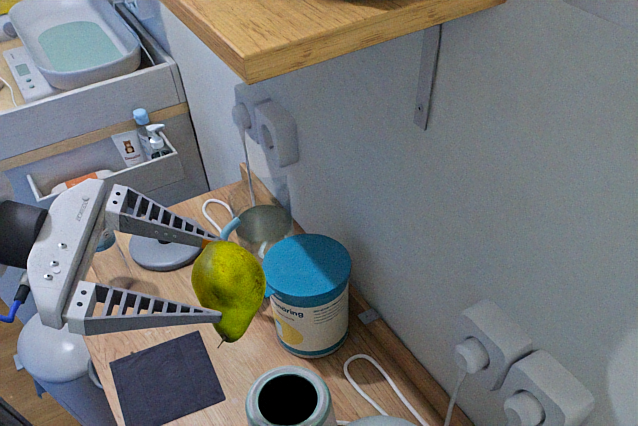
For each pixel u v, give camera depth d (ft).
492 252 1.681
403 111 1.760
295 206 3.118
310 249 2.468
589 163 1.220
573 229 1.349
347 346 2.775
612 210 1.222
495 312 1.768
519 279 1.624
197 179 4.848
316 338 2.584
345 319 2.644
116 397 2.638
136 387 2.665
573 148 1.240
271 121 2.553
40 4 4.790
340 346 2.762
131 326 1.312
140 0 3.832
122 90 3.920
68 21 4.859
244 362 2.738
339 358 2.730
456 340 1.915
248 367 2.718
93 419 5.008
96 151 4.177
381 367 2.664
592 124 1.169
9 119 3.669
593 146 1.191
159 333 2.878
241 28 1.053
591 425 1.636
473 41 1.361
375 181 2.139
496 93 1.371
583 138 1.204
